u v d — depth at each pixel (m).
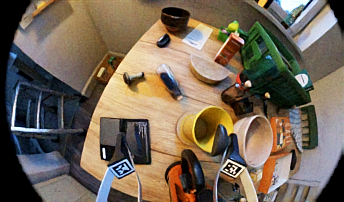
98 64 0.849
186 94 0.250
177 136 0.206
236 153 0.062
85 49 0.587
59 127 0.397
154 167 0.170
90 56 0.687
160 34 0.325
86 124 0.714
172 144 0.198
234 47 0.229
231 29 0.322
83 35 0.491
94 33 0.605
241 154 0.134
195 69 0.254
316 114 0.247
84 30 0.475
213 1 0.316
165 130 0.208
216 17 0.394
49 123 0.508
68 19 0.267
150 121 0.209
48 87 0.646
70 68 0.485
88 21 0.463
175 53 0.297
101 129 0.166
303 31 0.200
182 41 0.325
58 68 0.357
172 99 0.238
